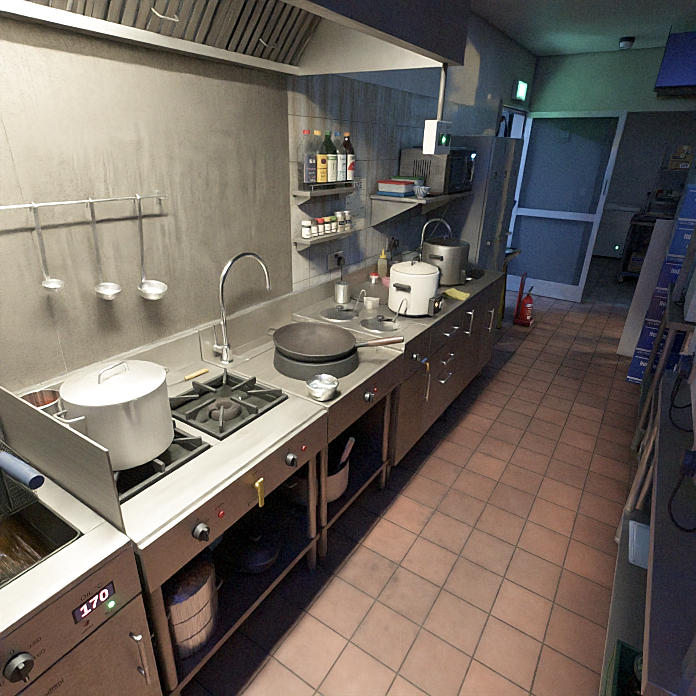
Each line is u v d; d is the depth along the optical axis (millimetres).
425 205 3510
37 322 1425
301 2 958
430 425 2750
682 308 2707
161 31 1456
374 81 2612
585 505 2389
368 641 1706
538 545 2139
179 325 1875
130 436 1230
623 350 4136
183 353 1891
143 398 1222
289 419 1580
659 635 878
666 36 4088
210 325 1988
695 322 2450
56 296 1452
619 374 3800
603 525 2267
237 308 2128
